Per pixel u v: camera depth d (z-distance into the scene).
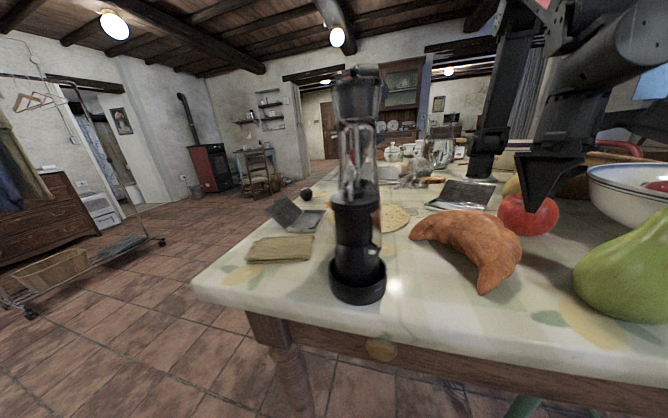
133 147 3.318
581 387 0.213
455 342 0.167
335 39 2.326
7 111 1.925
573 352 0.139
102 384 0.803
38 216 1.907
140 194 3.799
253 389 0.758
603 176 0.298
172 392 0.765
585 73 0.198
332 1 1.863
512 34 0.380
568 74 0.217
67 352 0.951
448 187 0.431
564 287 0.189
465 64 4.122
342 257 0.186
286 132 4.164
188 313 1.142
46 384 0.810
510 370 0.231
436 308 0.182
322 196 0.553
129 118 3.106
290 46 3.219
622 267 0.140
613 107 2.473
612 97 2.483
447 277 0.218
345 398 0.708
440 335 0.168
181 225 2.491
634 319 0.140
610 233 0.264
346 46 2.905
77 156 2.469
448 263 0.240
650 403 0.196
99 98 3.040
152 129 3.256
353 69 0.189
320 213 0.431
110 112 3.093
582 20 0.206
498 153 0.523
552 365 0.149
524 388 0.237
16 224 1.774
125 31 1.700
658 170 0.284
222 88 4.153
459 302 0.186
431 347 0.177
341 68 3.393
